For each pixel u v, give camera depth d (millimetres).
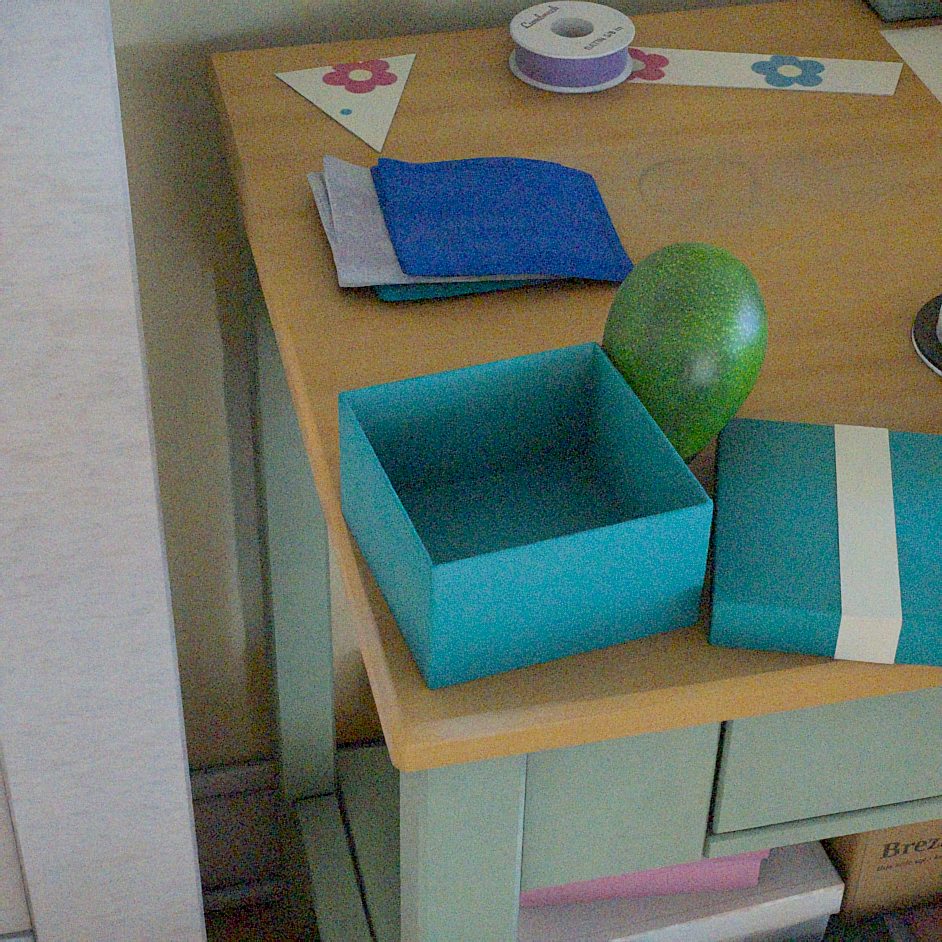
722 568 750
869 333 913
